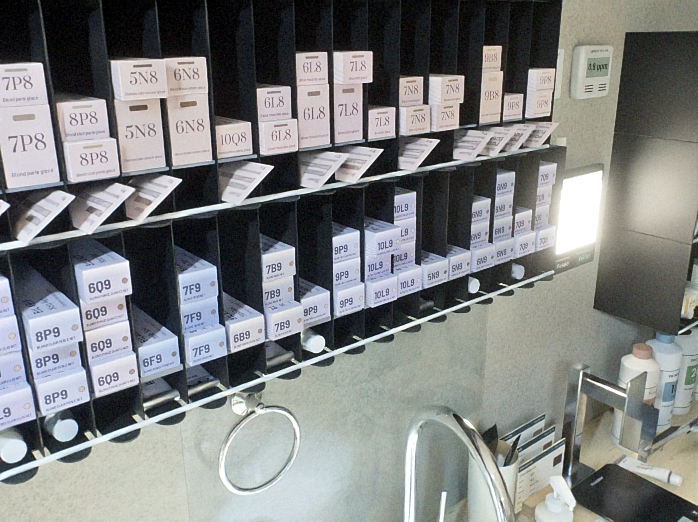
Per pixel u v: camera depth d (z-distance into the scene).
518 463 1.301
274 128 0.642
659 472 1.384
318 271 0.760
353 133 0.715
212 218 0.637
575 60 1.203
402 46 0.779
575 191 1.268
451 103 0.771
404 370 1.131
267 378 0.706
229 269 0.730
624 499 1.312
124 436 0.613
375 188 0.792
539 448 1.338
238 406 0.906
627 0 1.276
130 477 0.848
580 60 1.196
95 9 0.530
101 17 0.525
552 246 0.996
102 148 0.544
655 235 1.335
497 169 0.918
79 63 0.583
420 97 0.766
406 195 0.791
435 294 0.882
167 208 0.614
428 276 0.831
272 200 0.658
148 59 0.554
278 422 0.982
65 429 0.595
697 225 1.342
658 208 1.318
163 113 0.579
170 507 0.898
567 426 1.374
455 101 0.774
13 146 0.510
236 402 0.904
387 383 1.112
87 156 0.538
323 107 0.683
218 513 0.953
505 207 0.910
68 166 0.534
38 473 0.770
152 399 0.654
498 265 0.965
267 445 0.979
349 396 1.063
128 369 0.607
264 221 0.740
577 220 1.297
